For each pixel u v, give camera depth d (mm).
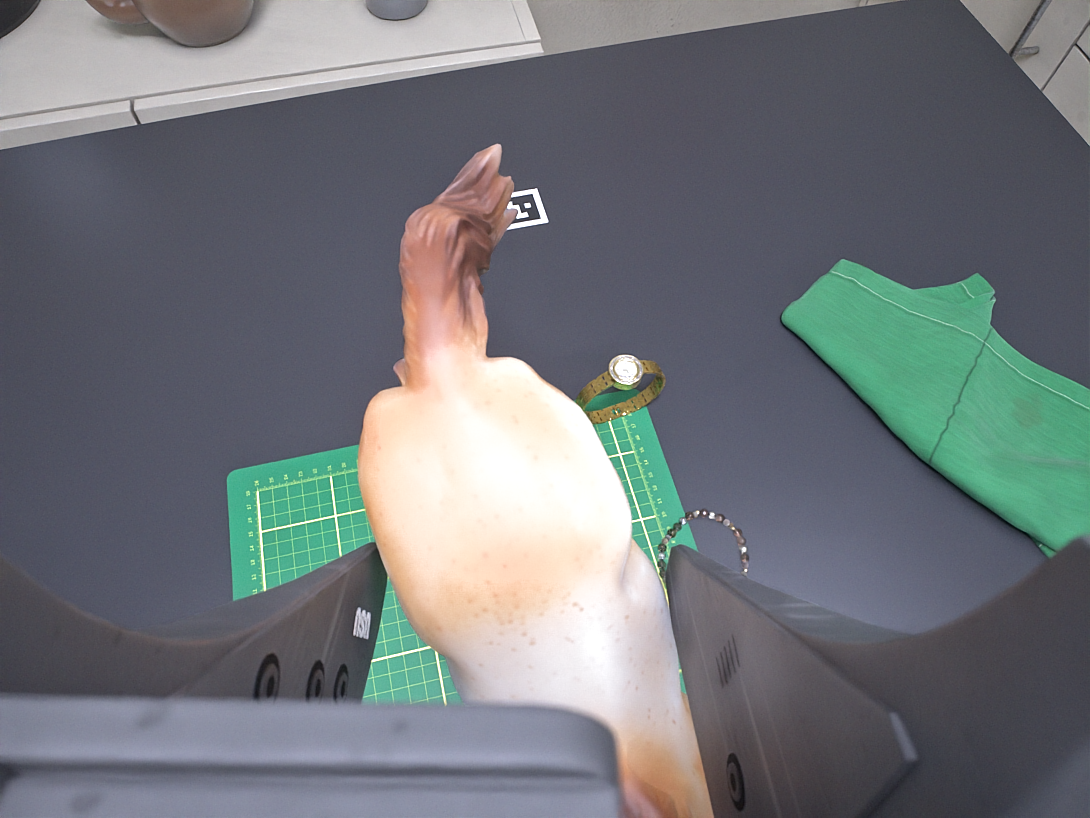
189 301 579
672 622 153
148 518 493
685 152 667
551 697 139
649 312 581
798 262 608
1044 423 534
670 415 538
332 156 657
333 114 683
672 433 531
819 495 510
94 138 664
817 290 587
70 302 577
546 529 131
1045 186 656
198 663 76
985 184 655
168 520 493
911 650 65
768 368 558
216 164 650
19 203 625
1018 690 51
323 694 116
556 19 1293
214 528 491
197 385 543
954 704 59
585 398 494
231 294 583
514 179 647
